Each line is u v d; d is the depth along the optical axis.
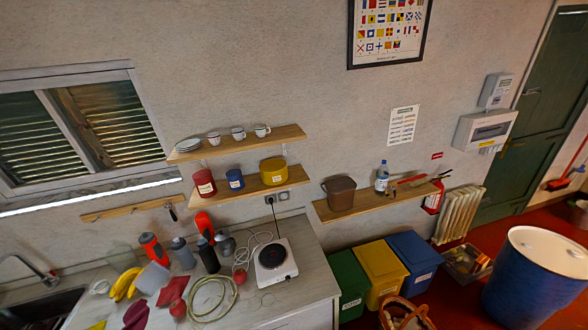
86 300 1.052
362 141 1.343
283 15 0.918
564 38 1.409
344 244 1.785
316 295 0.976
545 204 2.487
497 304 1.505
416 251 1.644
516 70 1.421
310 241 1.253
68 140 1.014
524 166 2.029
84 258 1.190
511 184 2.116
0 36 0.723
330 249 1.764
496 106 1.525
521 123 1.723
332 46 1.031
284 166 1.095
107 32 0.791
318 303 0.964
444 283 1.832
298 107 1.126
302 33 0.970
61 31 0.757
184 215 1.238
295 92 1.085
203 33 0.871
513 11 1.212
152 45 0.844
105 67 0.926
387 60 1.121
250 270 1.119
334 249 1.779
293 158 1.262
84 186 1.127
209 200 1.036
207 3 0.831
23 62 0.767
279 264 1.055
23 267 1.118
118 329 0.923
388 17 1.024
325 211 1.355
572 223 2.246
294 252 1.194
